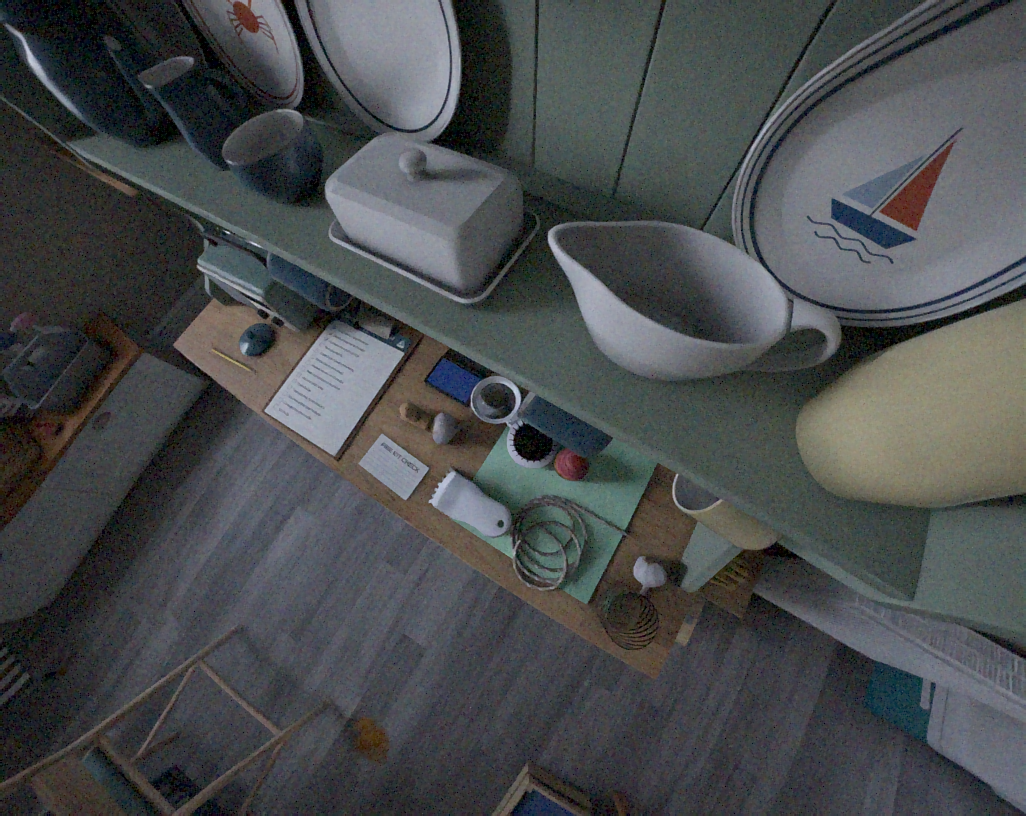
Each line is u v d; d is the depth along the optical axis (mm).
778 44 155
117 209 1196
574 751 1166
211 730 1182
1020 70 121
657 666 525
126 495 1497
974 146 139
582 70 225
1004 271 161
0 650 1262
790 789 1077
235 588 1366
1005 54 119
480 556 587
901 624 631
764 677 1220
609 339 207
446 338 269
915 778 1062
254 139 295
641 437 239
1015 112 128
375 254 286
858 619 738
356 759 1162
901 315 217
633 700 1218
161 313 1577
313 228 309
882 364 167
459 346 269
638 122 239
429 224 226
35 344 1028
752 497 224
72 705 1196
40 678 1229
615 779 1128
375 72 294
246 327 746
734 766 1120
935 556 197
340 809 1100
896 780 1063
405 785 1133
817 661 1225
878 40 125
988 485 125
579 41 208
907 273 201
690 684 1227
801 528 216
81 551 1379
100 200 1131
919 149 151
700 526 575
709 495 374
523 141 306
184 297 1641
